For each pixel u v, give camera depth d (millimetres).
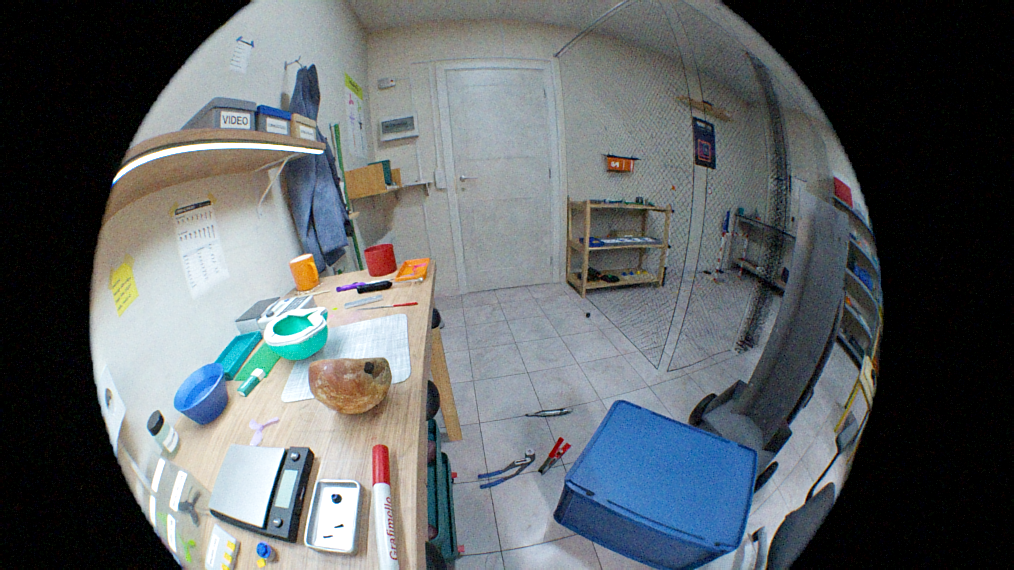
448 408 1039
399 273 708
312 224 845
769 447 644
